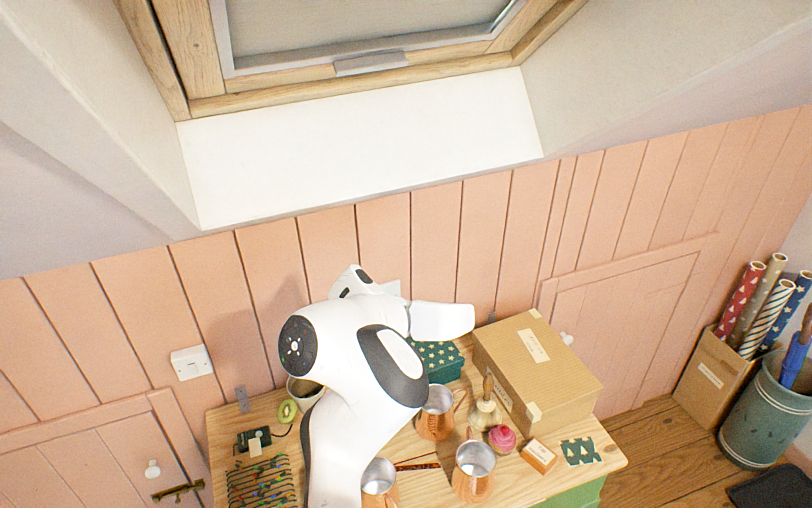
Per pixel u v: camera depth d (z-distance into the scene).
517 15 0.870
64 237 0.715
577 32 0.877
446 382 1.339
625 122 0.946
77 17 0.356
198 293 1.092
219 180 0.905
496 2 0.853
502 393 1.266
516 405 1.213
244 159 0.918
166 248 1.007
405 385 0.583
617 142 1.186
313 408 0.655
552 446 1.205
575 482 1.142
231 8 0.677
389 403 0.578
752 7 0.593
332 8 0.740
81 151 0.396
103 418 1.186
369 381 0.582
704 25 0.655
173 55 0.716
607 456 1.184
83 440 1.206
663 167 1.355
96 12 0.430
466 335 1.467
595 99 0.874
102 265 0.980
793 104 1.317
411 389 0.587
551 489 1.129
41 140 0.358
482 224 1.255
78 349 1.072
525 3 0.837
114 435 1.230
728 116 1.228
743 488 1.885
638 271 1.571
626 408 2.121
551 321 1.572
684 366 2.108
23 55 0.254
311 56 0.843
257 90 0.906
